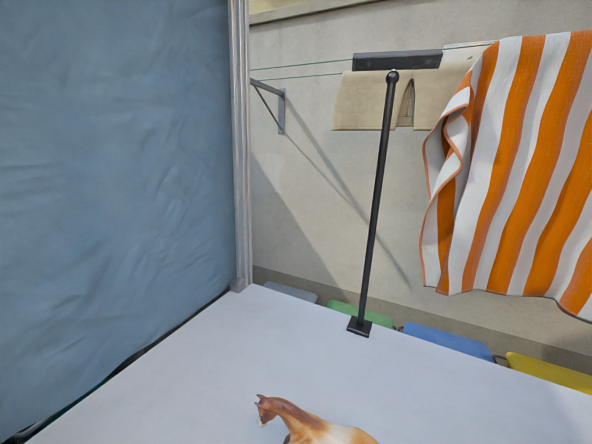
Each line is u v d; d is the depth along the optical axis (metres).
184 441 0.417
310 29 1.336
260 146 1.640
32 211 0.379
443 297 1.375
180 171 0.608
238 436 0.427
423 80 0.942
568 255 0.770
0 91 0.333
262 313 0.737
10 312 0.380
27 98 0.358
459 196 0.869
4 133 0.341
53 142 0.392
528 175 0.744
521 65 0.696
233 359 0.578
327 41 1.315
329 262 1.628
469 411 0.480
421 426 0.452
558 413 0.482
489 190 0.770
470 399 0.503
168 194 0.591
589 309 0.733
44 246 0.398
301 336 0.654
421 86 0.948
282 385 0.519
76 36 0.405
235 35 0.663
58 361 0.441
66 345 0.447
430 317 1.433
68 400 0.466
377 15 1.194
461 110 0.729
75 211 0.433
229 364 0.564
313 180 1.538
